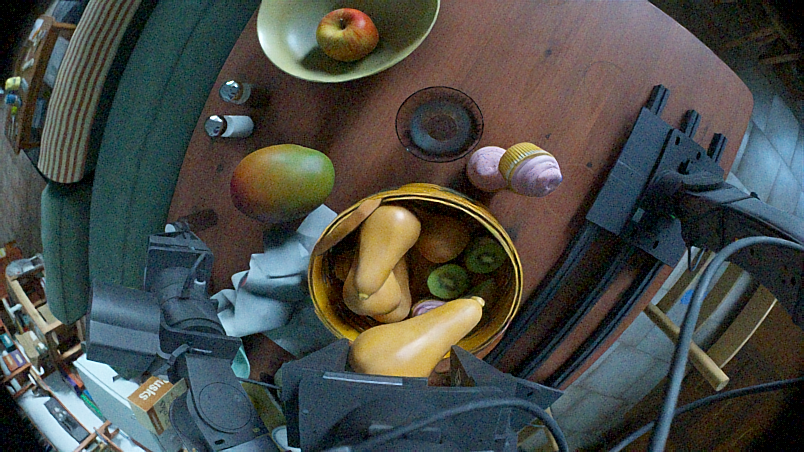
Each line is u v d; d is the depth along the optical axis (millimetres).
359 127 445
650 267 416
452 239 389
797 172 877
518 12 374
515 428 509
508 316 369
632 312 451
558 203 432
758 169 947
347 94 436
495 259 428
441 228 393
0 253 1679
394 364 228
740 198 190
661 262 409
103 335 160
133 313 190
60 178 426
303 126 455
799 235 102
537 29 377
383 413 130
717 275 1099
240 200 396
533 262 456
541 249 450
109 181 483
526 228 446
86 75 371
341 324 415
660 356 1234
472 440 144
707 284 73
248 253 518
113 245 525
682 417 933
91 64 367
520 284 360
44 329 1244
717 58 327
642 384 1285
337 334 404
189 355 203
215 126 384
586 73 382
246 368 518
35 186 1648
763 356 702
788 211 939
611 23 354
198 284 274
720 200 209
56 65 1155
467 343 403
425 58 410
